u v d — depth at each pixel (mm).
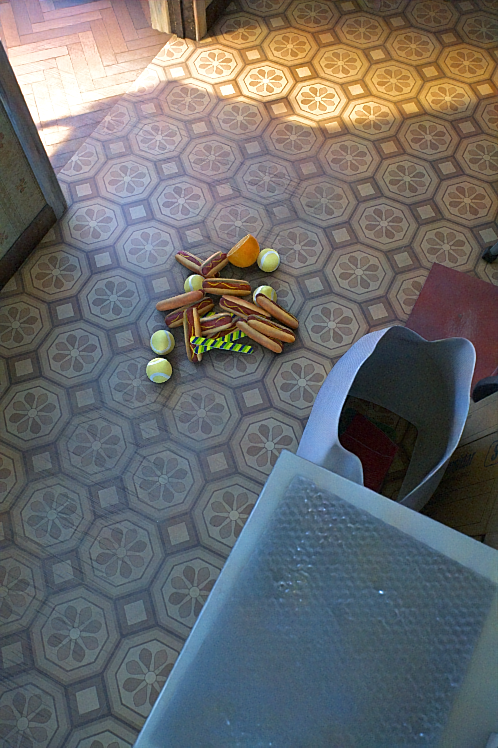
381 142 2032
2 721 1323
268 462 1566
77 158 2009
